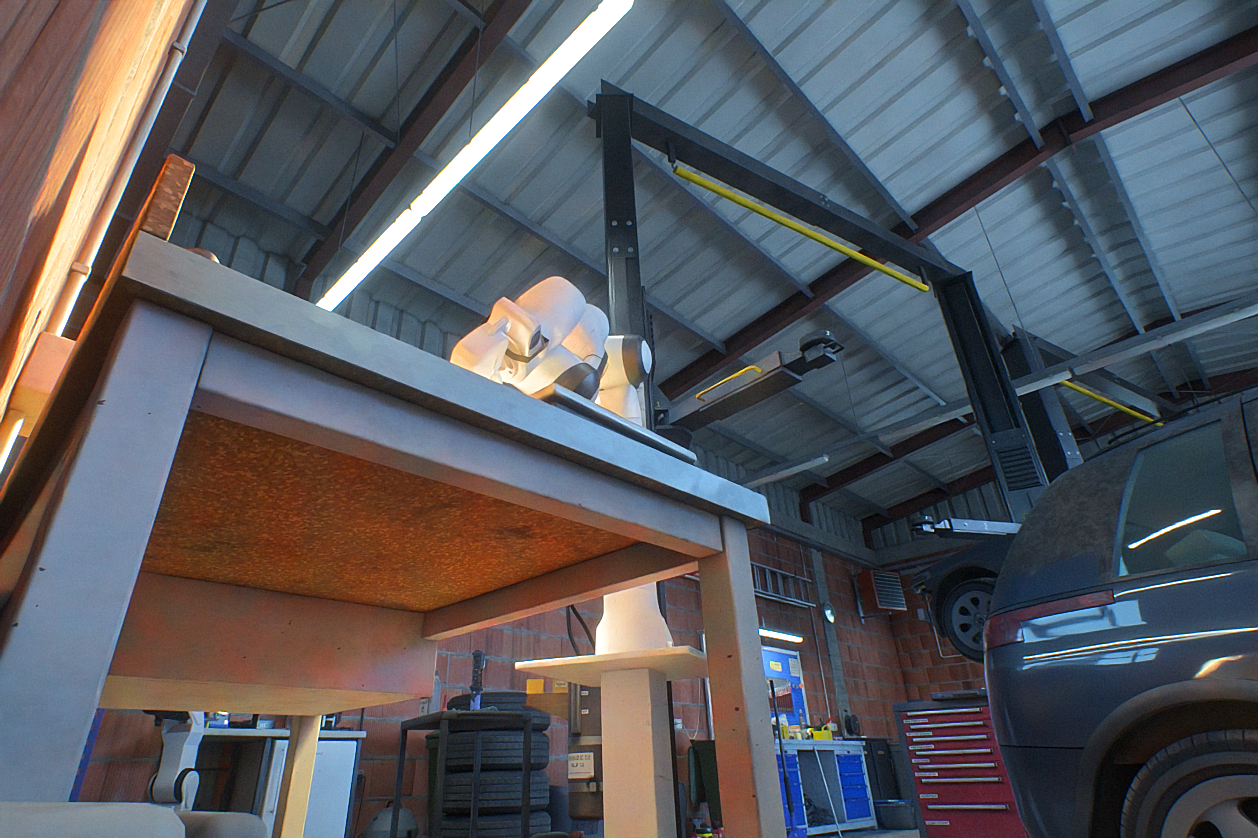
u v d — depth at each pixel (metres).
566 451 0.549
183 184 0.386
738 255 6.384
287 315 0.403
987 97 5.298
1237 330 8.184
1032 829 1.875
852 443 6.134
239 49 4.167
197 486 0.592
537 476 0.529
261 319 0.390
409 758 4.866
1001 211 6.289
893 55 4.895
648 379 2.852
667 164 5.428
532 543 0.760
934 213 6.091
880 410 9.054
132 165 1.150
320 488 0.604
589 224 5.858
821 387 8.470
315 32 4.323
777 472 6.590
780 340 7.523
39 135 0.147
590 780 2.085
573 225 5.869
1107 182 6.143
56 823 0.068
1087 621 1.845
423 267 6.026
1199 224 6.522
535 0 4.296
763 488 10.146
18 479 0.569
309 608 0.933
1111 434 10.049
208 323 0.383
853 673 9.849
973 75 5.125
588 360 1.122
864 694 9.852
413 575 0.864
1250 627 1.537
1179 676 1.612
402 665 0.998
